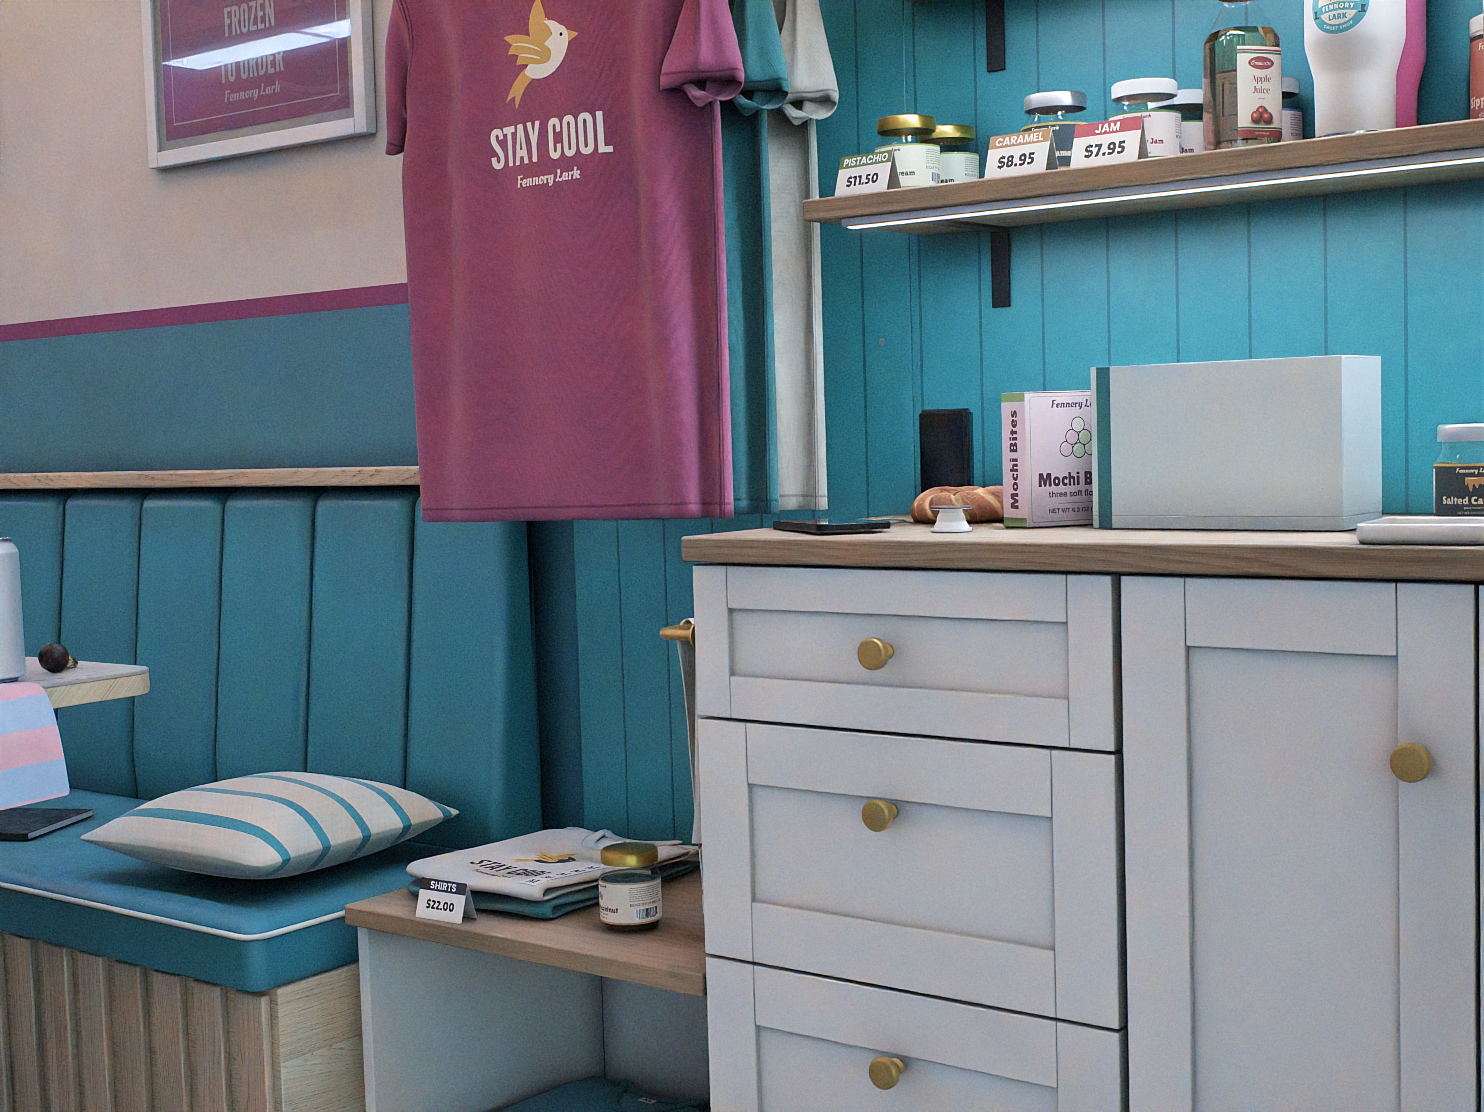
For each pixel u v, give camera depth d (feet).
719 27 6.320
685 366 6.472
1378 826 4.766
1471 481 5.021
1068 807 5.274
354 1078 7.442
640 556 7.990
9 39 10.701
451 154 7.039
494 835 8.218
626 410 6.666
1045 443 5.887
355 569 8.761
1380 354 6.026
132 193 10.108
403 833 7.998
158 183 9.964
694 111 6.478
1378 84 5.368
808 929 5.862
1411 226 5.937
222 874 7.612
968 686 5.470
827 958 5.826
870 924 5.717
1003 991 5.449
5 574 6.665
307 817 7.648
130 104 10.061
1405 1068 4.746
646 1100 7.801
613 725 8.155
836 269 7.274
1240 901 5.007
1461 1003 4.649
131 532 9.858
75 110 10.367
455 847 8.365
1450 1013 4.667
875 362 7.197
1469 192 5.823
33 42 10.561
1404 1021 4.739
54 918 7.841
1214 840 5.040
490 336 6.961
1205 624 4.986
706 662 6.031
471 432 7.020
